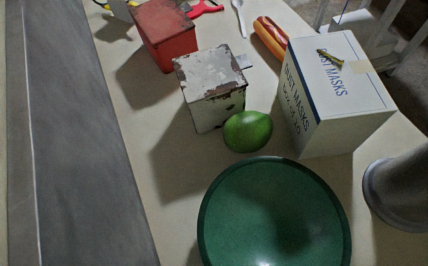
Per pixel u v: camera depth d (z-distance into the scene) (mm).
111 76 485
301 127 334
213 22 548
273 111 419
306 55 318
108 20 576
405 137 380
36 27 252
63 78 263
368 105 274
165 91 457
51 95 217
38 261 124
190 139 402
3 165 150
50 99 212
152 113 433
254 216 330
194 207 347
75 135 230
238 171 323
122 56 511
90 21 578
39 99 193
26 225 133
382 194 315
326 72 301
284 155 378
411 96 1442
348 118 271
